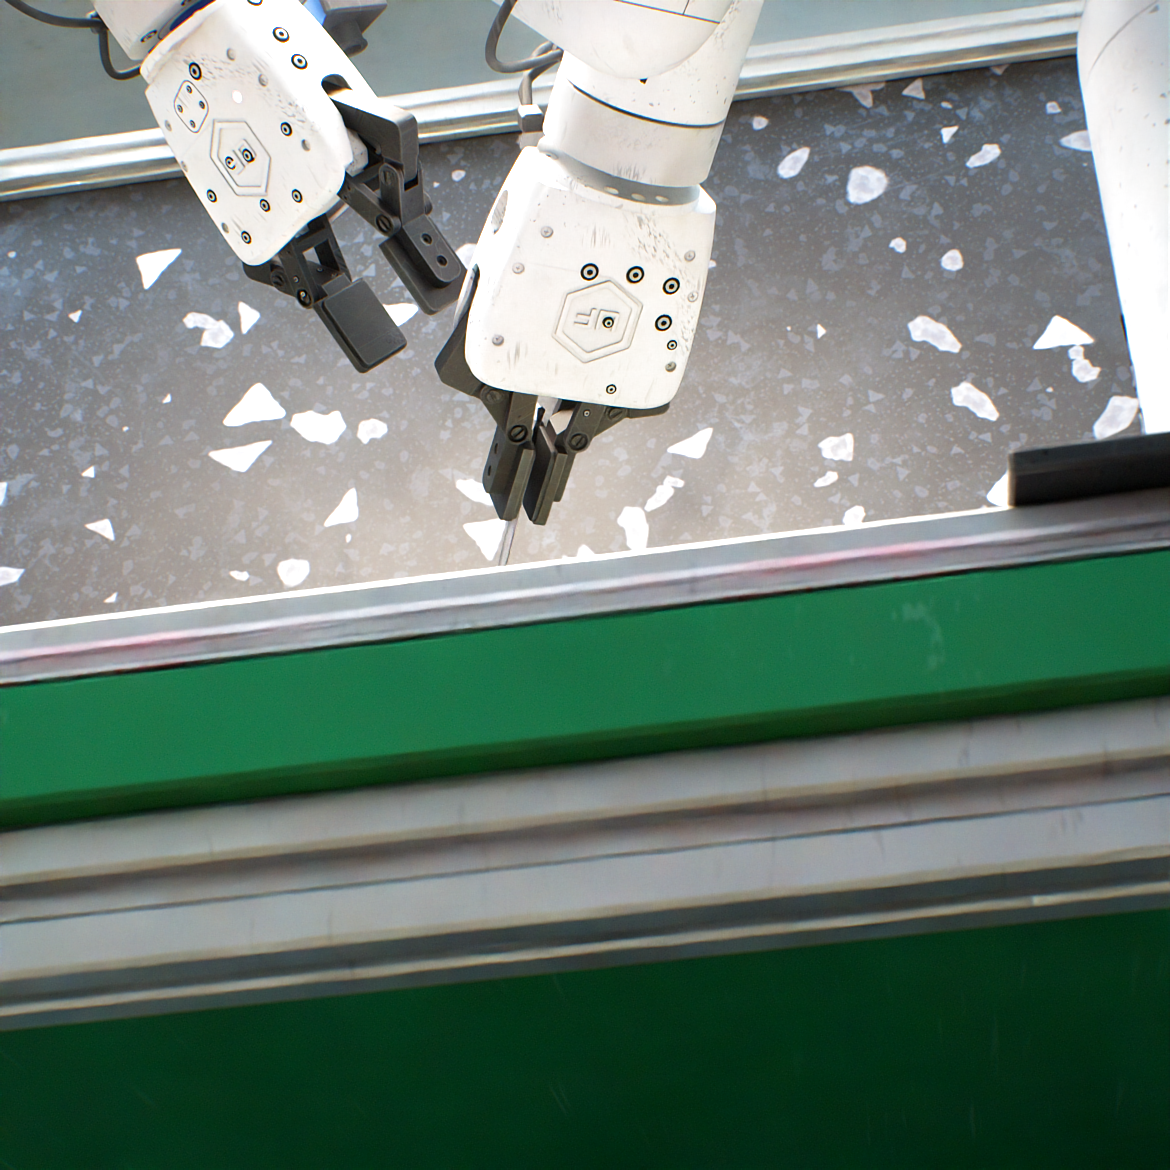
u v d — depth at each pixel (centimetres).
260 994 57.0
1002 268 194.0
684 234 114.0
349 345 123.1
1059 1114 83.0
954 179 198.1
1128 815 53.1
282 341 200.0
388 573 189.5
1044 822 53.3
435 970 56.3
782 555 57.1
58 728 56.3
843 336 193.2
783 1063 76.1
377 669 55.9
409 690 55.6
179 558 192.5
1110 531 56.7
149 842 55.9
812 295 195.2
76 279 205.4
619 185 112.4
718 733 54.7
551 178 112.2
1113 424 186.8
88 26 121.4
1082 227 194.6
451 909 54.3
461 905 54.3
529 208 111.9
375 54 292.1
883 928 55.7
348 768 55.1
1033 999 72.2
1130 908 55.5
